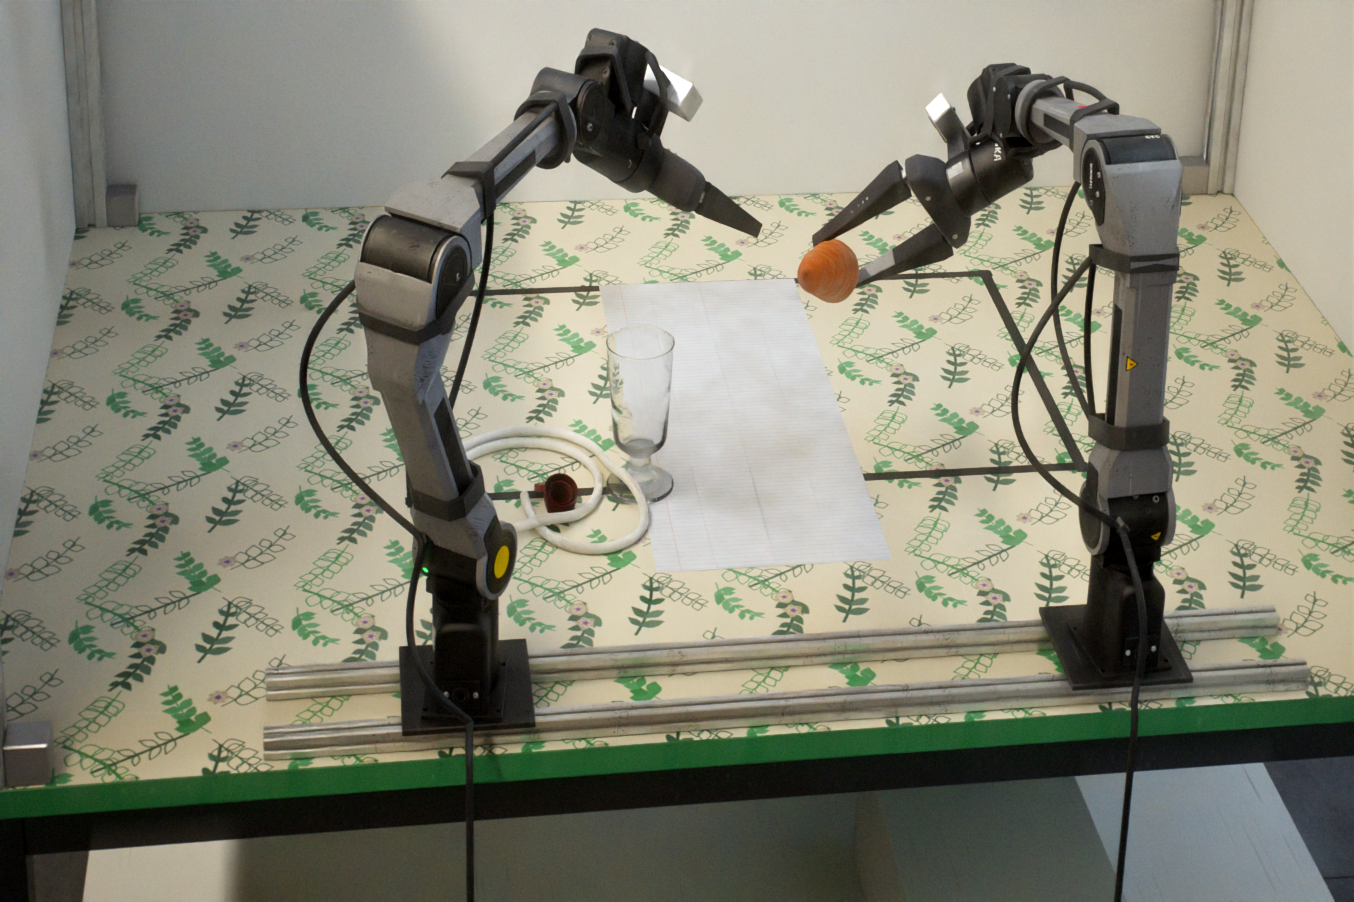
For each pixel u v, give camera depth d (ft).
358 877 10.102
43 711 7.583
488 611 7.494
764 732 7.677
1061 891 9.411
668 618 8.186
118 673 7.769
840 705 7.725
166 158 10.552
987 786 9.940
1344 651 8.231
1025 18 11.044
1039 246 10.802
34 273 9.109
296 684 7.679
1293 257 10.673
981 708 7.825
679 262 10.481
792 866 10.300
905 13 10.932
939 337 10.015
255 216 10.648
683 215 10.885
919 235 8.965
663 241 10.648
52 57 9.800
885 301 10.267
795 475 9.017
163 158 10.549
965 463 9.159
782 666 7.980
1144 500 7.802
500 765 7.530
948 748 7.807
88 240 10.365
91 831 7.390
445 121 10.719
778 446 9.191
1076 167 7.789
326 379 9.452
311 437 9.074
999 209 11.114
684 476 8.970
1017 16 11.034
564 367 9.632
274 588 8.218
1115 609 7.817
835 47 10.928
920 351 9.902
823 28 10.886
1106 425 7.732
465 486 7.261
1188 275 10.630
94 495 8.657
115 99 10.424
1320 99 10.336
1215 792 10.884
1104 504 7.758
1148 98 11.290
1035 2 11.026
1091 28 11.119
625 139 7.808
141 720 7.569
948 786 9.927
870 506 8.858
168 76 10.430
